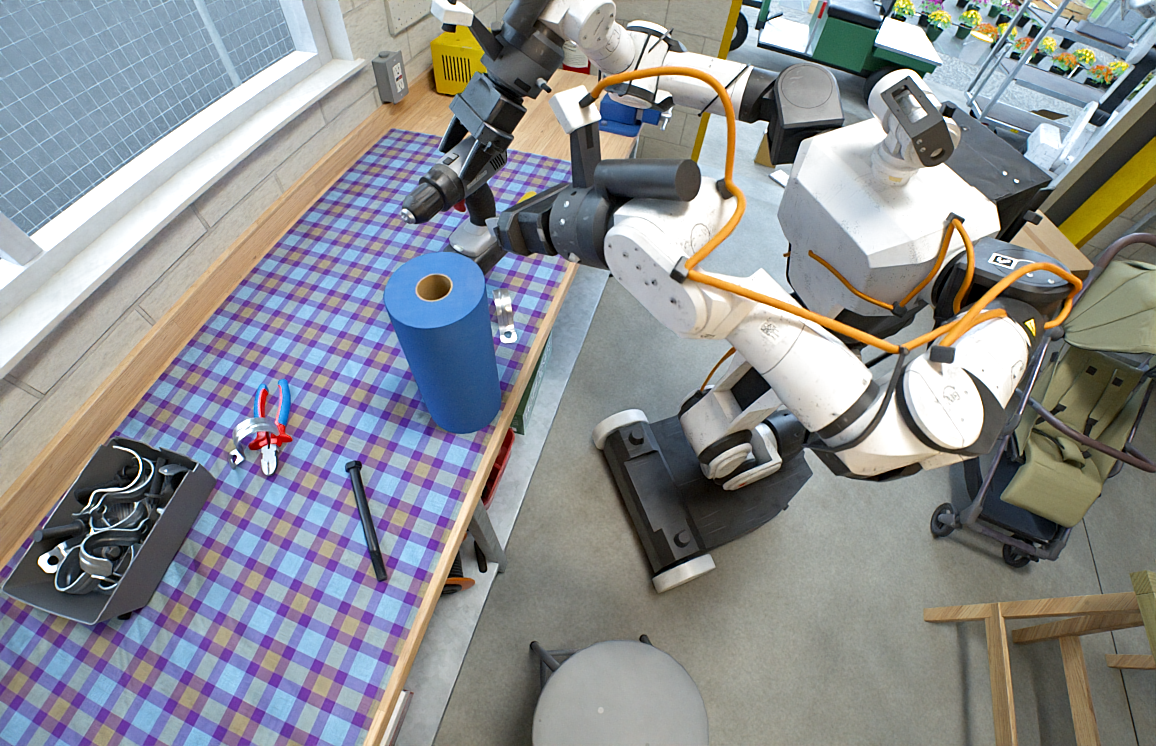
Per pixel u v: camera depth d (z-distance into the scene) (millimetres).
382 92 1169
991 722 1281
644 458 1526
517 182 1126
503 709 1253
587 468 1695
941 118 417
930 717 1288
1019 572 1561
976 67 4713
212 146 820
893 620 1453
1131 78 2510
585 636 1386
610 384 1891
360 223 1015
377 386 796
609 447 1575
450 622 1204
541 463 1692
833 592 1499
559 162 1185
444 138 629
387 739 558
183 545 617
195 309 820
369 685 552
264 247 951
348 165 1136
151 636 547
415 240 994
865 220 548
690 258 346
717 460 1075
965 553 1594
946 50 4907
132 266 689
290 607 592
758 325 366
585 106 401
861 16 3060
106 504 582
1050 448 1340
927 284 524
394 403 781
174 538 597
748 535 1597
